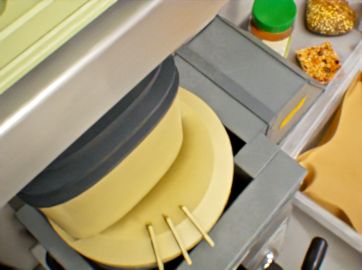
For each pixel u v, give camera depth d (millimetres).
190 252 470
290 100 554
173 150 462
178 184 470
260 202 494
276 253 677
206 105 527
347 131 959
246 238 476
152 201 462
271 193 498
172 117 410
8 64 144
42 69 159
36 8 139
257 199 495
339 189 902
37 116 158
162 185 470
